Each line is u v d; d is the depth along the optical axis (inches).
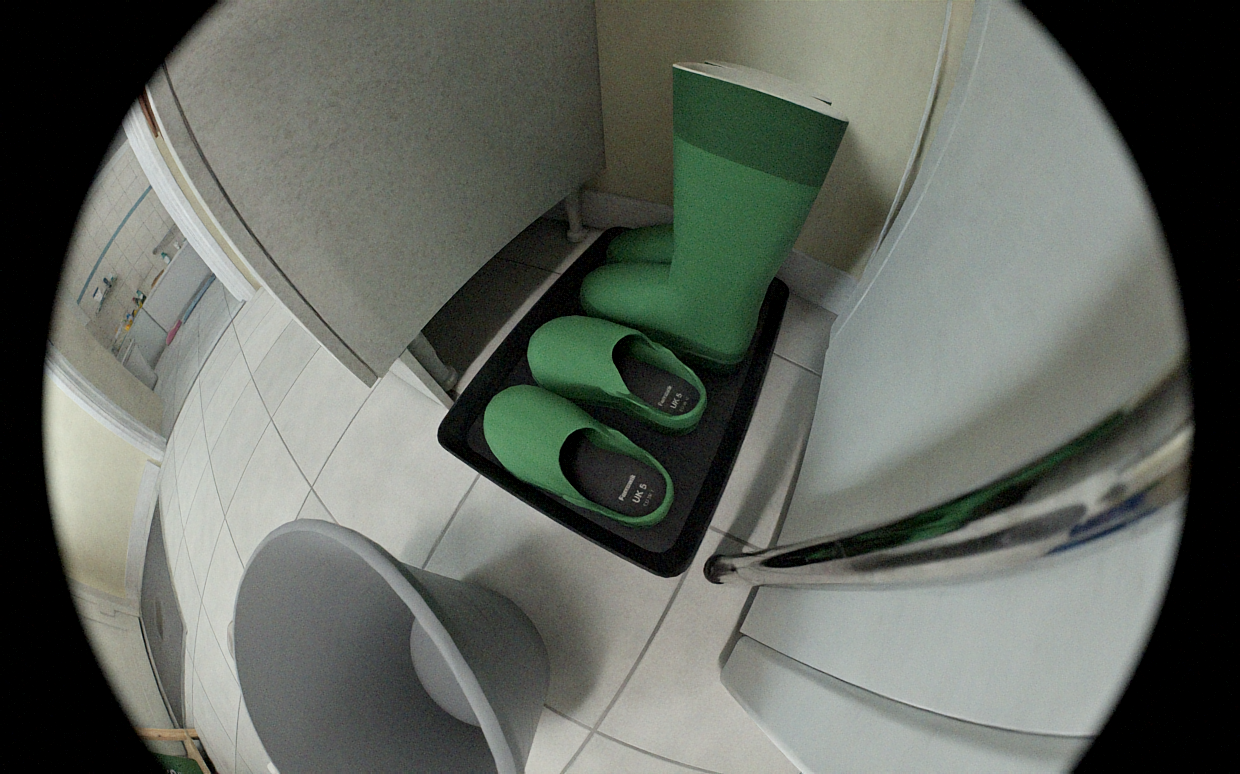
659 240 18.77
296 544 6.25
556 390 17.65
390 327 12.42
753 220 9.48
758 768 9.28
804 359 19.73
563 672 12.53
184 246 33.20
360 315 10.65
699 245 11.64
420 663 12.19
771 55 9.22
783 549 7.20
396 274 11.44
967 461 4.25
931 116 6.72
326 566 7.72
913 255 8.75
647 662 12.69
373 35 3.66
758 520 15.48
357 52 3.77
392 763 5.83
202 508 15.09
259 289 31.89
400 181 9.14
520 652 9.01
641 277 16.68
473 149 11.21
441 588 7.81
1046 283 2.15
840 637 5.85
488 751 8.61
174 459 17.73
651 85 13.96
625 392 15.68
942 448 5.28
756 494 16.09
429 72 6.70
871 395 10.28
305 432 18.70
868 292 13.40
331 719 5.65
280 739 2.94
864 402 10.73
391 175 8.62
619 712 11.52
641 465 15.55
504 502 16.39
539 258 24.98
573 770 9.89
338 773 3.66
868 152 11.14
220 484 16.48
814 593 8.33
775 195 8.34
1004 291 3.58
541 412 14.27
